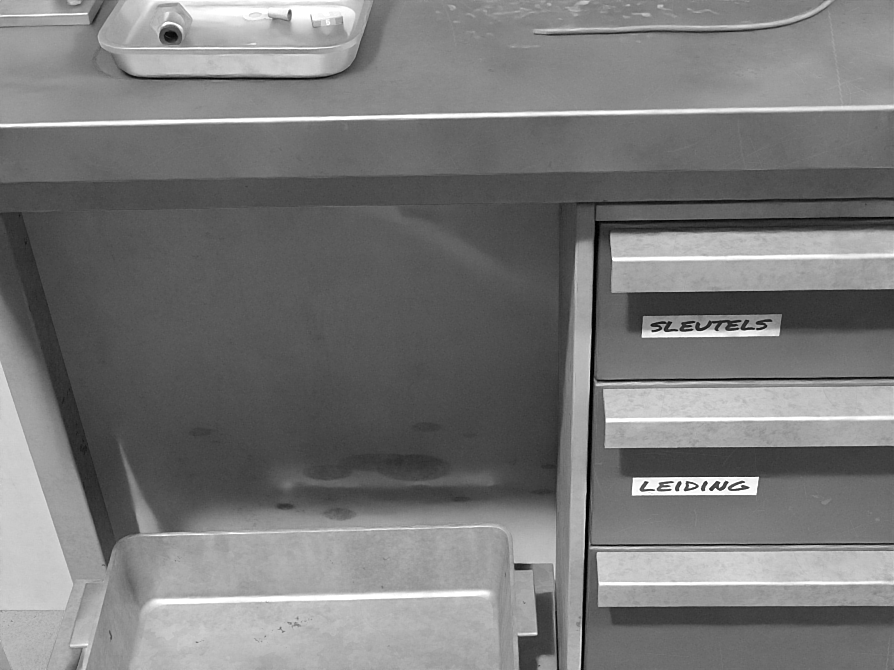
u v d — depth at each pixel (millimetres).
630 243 821
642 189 815
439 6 846
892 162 745
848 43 784
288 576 1395
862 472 956
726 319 874
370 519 1517
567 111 735
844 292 858
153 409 1424
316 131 746
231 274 1308
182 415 1427
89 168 767
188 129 748
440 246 1279
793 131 735
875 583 983
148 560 1386
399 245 1280
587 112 734
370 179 818
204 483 1490
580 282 860
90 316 1347
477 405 1403
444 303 1321
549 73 770
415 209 1253
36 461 1372
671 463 957
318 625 1377
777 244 814
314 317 1338
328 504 1504
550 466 1455
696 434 896
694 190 814
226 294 1324
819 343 885
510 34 811
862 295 859
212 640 1368
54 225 1279
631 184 813
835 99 732
